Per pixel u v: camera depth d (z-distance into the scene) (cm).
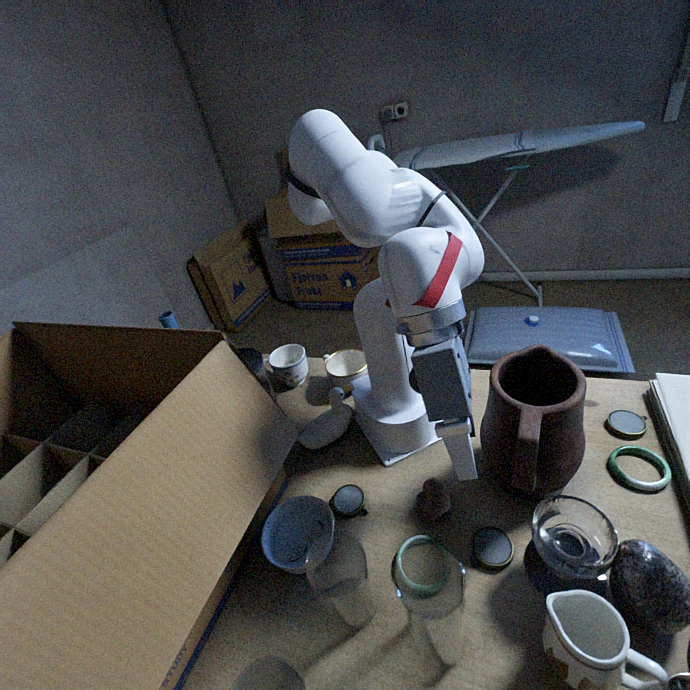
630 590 37.6
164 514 36.5
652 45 166.1
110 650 30.5
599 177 199.8
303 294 264.0
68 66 178.5
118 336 55.4
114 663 30.5
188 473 39.3
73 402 74.1
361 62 206.5
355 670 41.9
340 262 238.6
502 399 46.4
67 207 180.8
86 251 189.7
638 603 37.4
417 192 44.5
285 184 263.1
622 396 64.0
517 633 41.7
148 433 37.4
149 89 217.9
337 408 66.3
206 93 245.4
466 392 39.5
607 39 169.7
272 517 53.6
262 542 50.6
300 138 47.6
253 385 48.8
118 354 58.3
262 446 47.3
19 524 47.4
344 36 202.3
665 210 198.3
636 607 37.6
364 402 64.3
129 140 208.1
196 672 44.7
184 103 241.1
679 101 172.4
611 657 37.0
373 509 56.7
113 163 200.4
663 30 162.4
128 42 205.1
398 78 204.9
